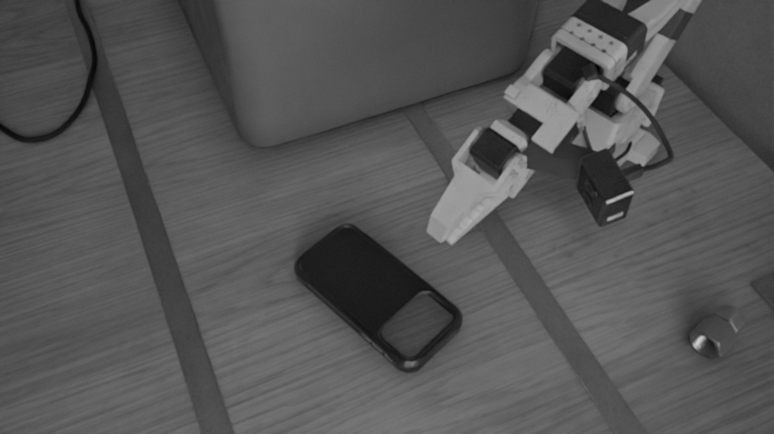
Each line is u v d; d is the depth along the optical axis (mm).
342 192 769
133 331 668
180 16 936
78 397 630
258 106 744
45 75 866
